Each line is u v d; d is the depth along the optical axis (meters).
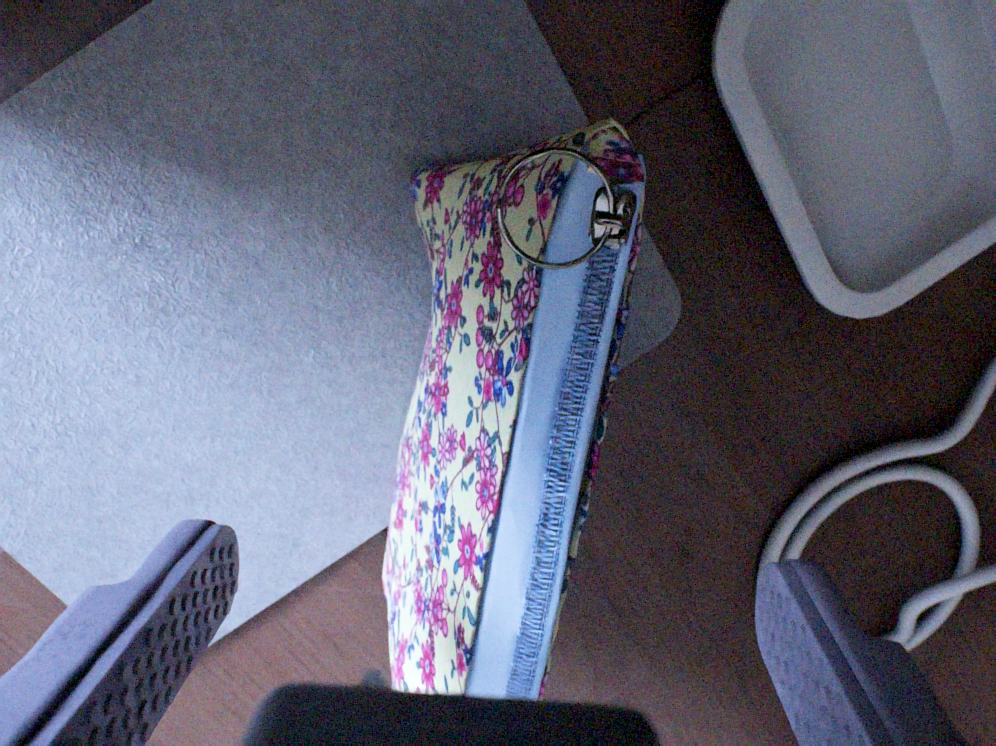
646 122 0.249
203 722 0.287
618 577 0.305
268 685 0.288
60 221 0.221
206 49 0.215
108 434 0.243
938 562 0.338
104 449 0.245
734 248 0.270
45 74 0.209
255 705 0.290
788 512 0.306
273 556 0.269
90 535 0.253
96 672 0.112
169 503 0.255
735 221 0.267
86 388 0.237
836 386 0.297
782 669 0.140
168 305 0.235
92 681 0.110
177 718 0.285
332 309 0.245
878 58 0.254
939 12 0.249
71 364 0.234
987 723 0.379
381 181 0.236
